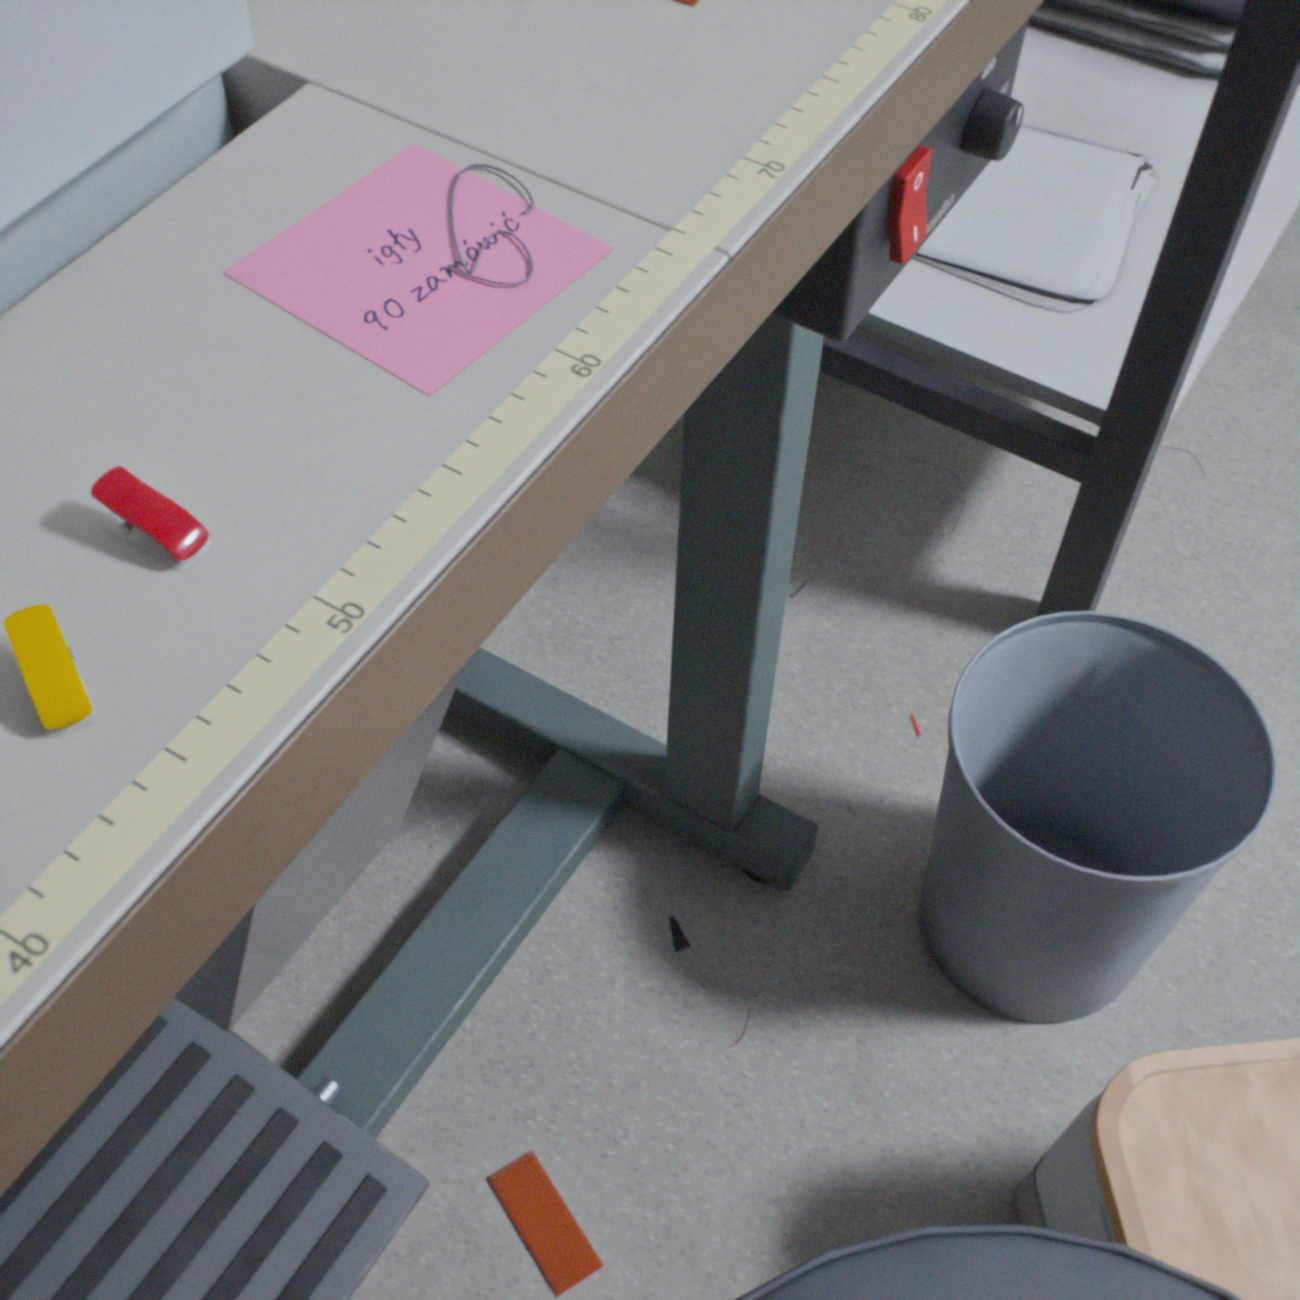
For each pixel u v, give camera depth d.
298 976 1.137
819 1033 1.122
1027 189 1.343
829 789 1.244
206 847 0.335
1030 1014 1.118
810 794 1.241
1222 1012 1.140
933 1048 1.118
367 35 0.509
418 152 0.472
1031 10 0.597
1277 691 1.314
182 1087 0.976
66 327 0.423
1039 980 1.070
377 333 0.425
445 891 1.181
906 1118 1.087
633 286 0.439
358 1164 0.987
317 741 0.358
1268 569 1.394
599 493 0.437
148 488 0.376
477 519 0.387
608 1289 1.014
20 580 0.371
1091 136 1.398
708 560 0.948
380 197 0.459
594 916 1.172
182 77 0.455
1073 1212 0.942
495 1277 1.016
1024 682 1.086
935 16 0.525
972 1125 1.085
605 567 1.374
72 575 0.372
